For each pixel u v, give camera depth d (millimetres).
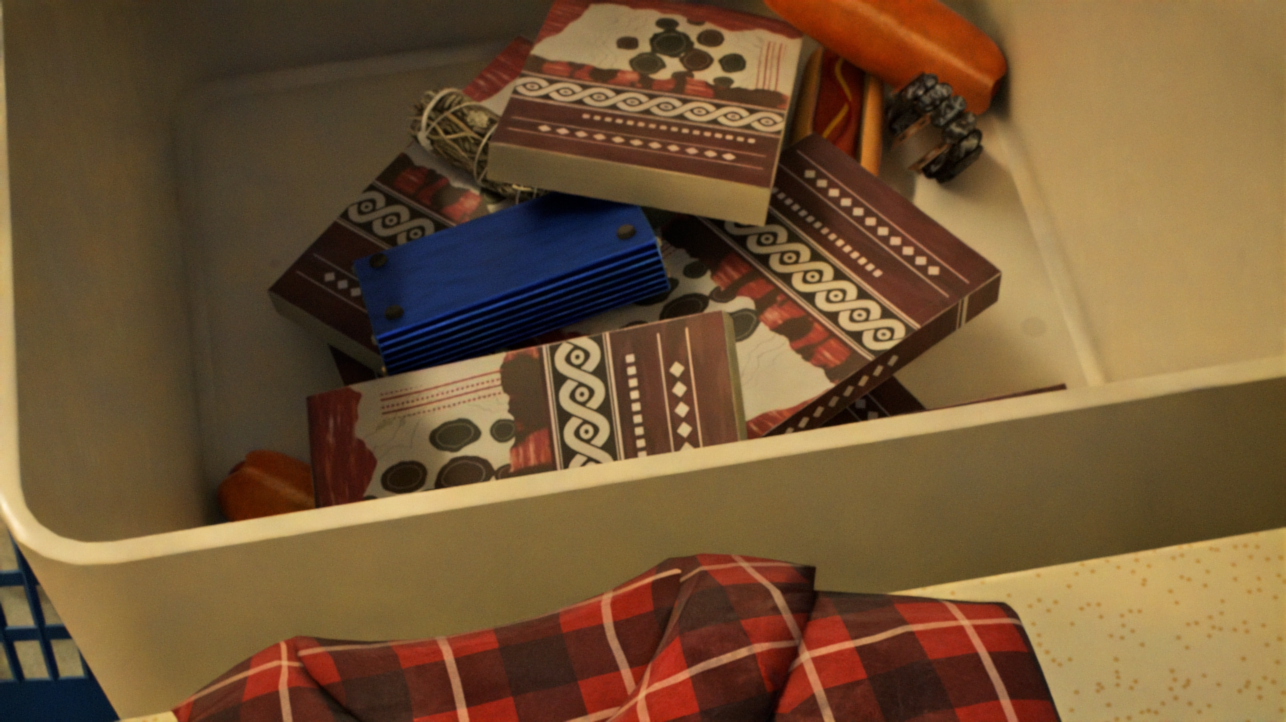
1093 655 605
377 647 553
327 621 731
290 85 1223
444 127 1099
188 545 682
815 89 1170
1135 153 1021
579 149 1022
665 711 529
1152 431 720
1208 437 729
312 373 1117
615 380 964
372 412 999
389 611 732
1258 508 775
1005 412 700
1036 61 1137
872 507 730
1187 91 953
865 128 1154
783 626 542
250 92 1222
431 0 1203
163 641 723
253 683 545
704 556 562
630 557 730
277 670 547
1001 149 1184
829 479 711
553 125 1039
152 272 1039
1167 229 995
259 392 1112
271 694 542
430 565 713
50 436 753
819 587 768
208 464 1085
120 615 708
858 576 766
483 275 1015
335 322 1082
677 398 955
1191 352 986
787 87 1097
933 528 748
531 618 557
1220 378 705
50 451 749
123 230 981
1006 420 700
